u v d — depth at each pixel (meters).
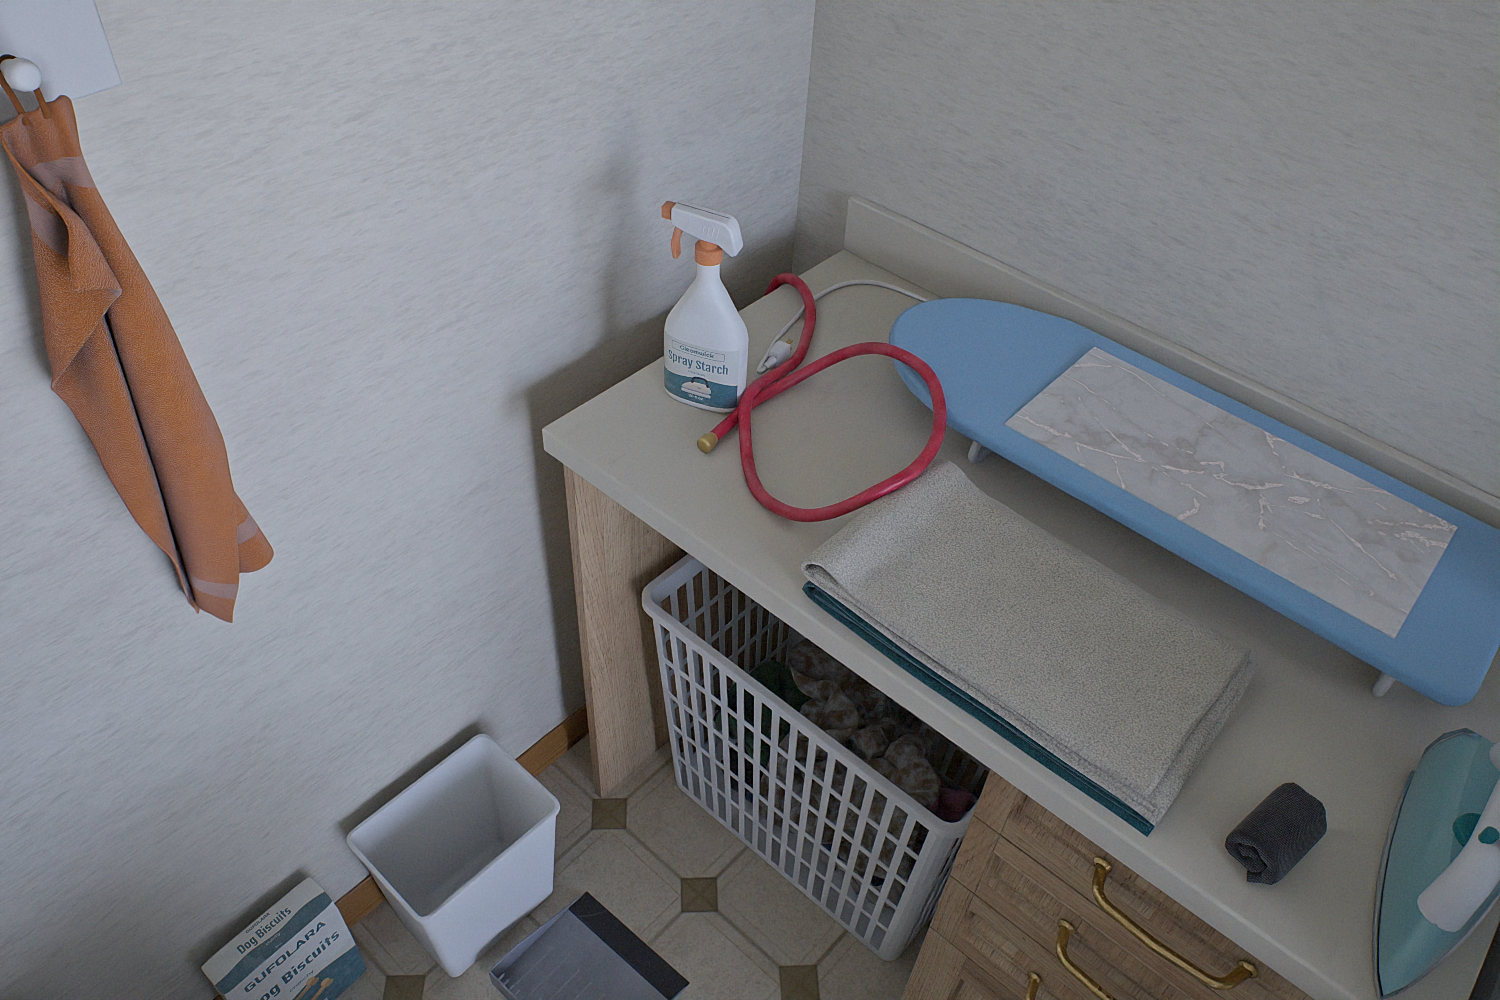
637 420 1.390
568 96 1.275
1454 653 1.062
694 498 1.293
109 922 1.382
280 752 1.472
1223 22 1.174
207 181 0.997
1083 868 1.128
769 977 1.794
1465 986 0.907
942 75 1.449
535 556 1.695
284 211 1.073
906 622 1.109
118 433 0.969
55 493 1.036
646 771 2.063
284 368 1.167
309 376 1.198
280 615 1.345
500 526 1.591
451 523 1.505
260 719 1.411
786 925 1.859
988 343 1.401
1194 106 1.243
